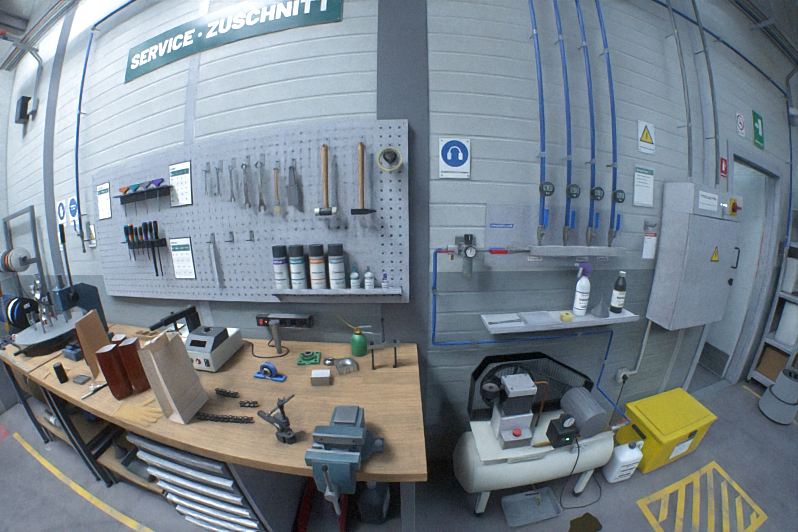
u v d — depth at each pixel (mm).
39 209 1077
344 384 997
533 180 1159
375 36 992
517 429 1100
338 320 1302
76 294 858
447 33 992
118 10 743
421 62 1026
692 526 670
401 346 1293
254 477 807
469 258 1165
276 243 1177
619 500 1027
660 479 1053
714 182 1140
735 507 610
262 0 902
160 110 1017
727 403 1407
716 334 1878
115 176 1055
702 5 807
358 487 1340
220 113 1051
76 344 861
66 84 866
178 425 665
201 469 705
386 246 1190
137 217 1120
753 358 1535
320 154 1091
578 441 1054
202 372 977
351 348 1270
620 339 1370
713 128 1053
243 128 1077
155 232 1105
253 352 1184
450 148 1120
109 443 1047
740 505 599
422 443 719
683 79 911
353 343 1188
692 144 1089
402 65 1028
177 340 724
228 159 1078
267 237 1170
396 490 1329
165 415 670
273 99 1050
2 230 985
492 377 1257
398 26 978
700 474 949
